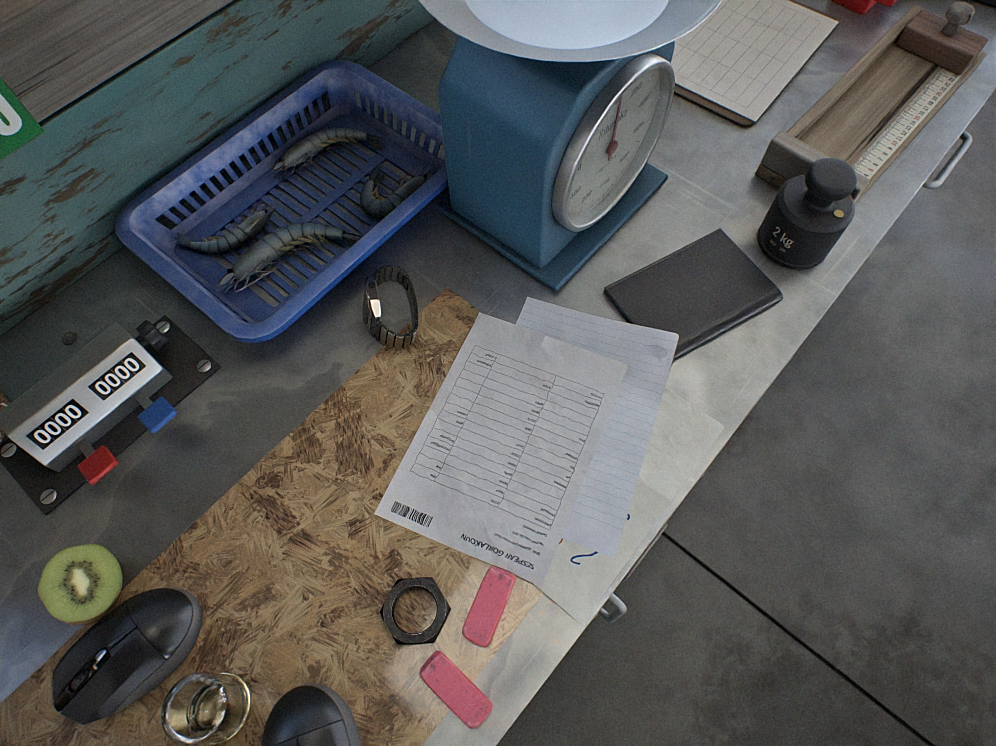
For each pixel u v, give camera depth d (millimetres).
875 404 1462
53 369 603
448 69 526
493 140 530
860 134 696
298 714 444
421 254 655
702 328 599
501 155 538
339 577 514
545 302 625
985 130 1824
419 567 516
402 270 624
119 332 562
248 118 674
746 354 599
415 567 517
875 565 1307
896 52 752
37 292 623
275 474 552
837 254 647
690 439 562
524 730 1188
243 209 679
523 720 1195
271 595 509
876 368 1502
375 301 582
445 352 602
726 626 1261
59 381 542
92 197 608
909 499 1365
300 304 572
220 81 639
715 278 626
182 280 585
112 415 562
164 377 583
